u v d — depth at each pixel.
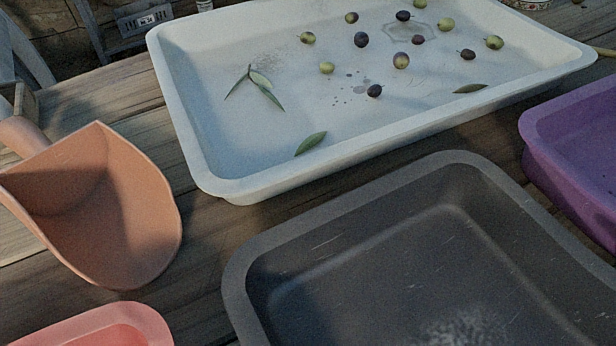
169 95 0.330
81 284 0.254
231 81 0.414
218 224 0.287
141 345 0.204
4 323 0.236
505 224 0.246
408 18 0.492
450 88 0.393
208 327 0.234
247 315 0.189
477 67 0.420
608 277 0.194
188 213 0.296
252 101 0.387
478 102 0.311
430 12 0.522
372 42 0.463
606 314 0.197
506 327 0.222
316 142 0.338
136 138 0.360
